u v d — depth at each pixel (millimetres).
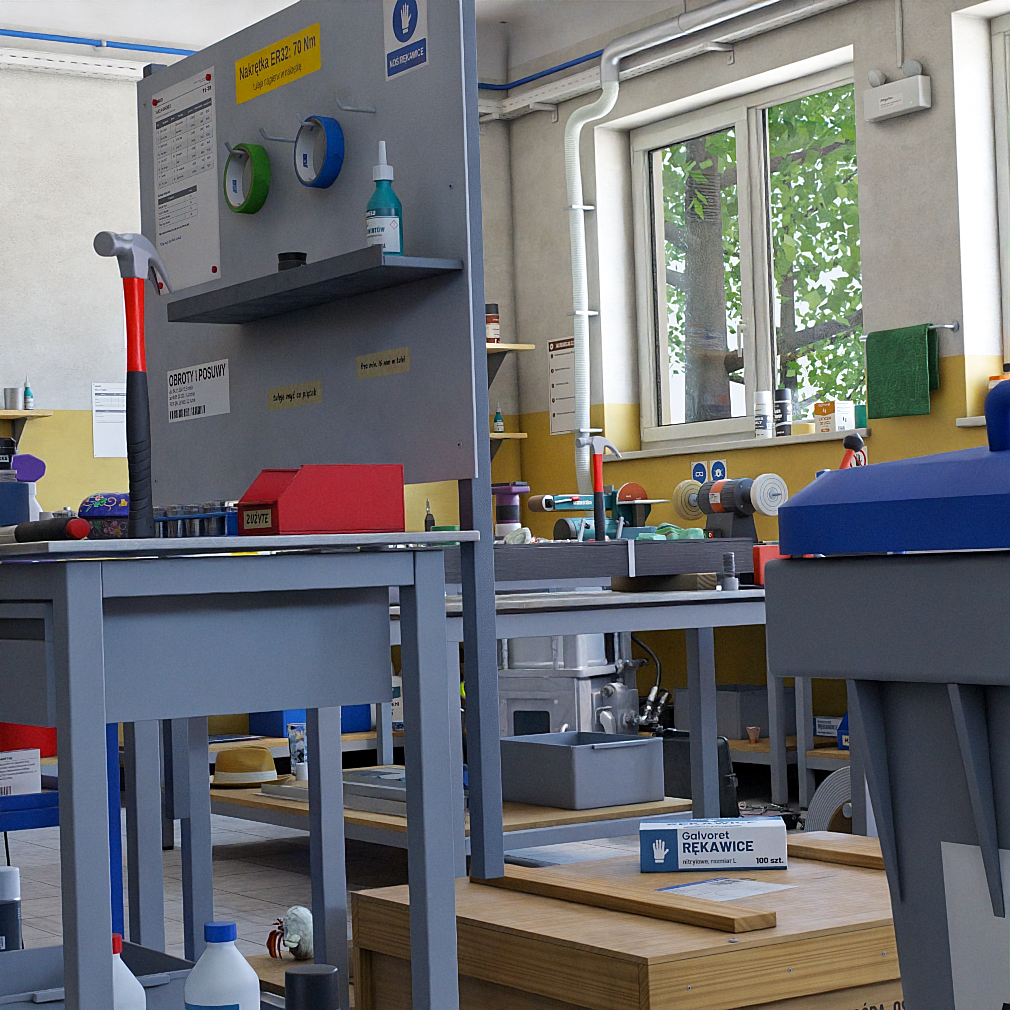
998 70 7498
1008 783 1159
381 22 2618
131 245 2296
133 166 8692
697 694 4225
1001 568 1120
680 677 8736
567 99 9307
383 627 2488
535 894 3069
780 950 2671
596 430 9139
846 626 1219
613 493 8585
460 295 2479
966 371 7395
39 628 2338
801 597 1250
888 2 7676
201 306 2799
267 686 2403
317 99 2755
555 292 9429
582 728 7229
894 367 7567
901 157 7634
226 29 8940
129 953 2998
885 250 7709
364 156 2658
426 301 2541
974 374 7416
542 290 9512
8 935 3444
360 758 9160
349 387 2698
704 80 8547
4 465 2808
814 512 1228
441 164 2509
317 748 3230
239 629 2386
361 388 2673
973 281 7430
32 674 2295
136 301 2308
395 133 2594
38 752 3356
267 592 2407
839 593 1223
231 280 2968
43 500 8428
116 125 8658
